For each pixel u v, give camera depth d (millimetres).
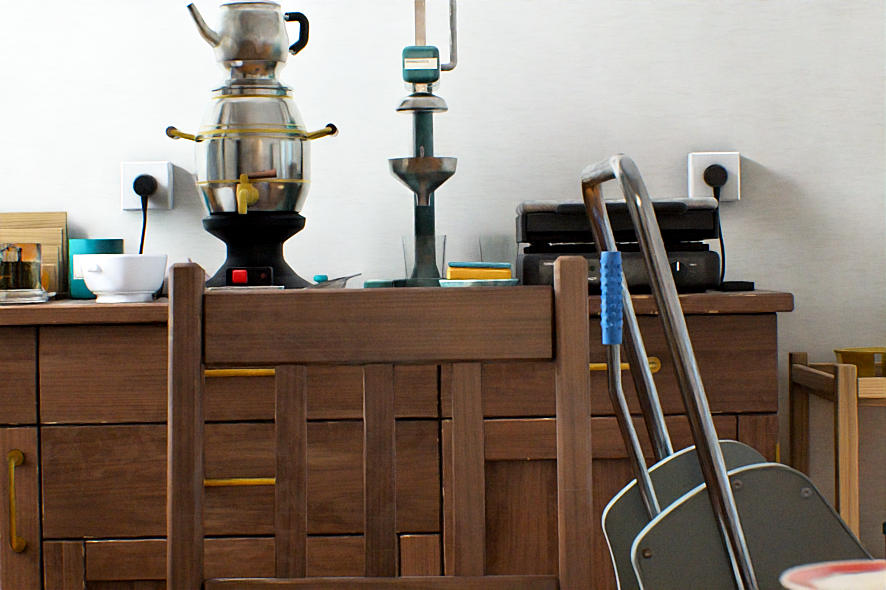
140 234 3223
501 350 1682
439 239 3223
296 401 1687
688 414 1647
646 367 1958
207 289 2823
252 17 2969
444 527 2770
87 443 2767
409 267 3224
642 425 2767
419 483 2769
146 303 2752
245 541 2770
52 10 3215
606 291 1797
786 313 3226
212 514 2770
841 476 2790
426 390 2766
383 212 3222
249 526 2770
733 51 3216
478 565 1664
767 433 2767
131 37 3216
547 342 1681
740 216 3222
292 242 3223
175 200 3222
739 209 3222
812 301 3225
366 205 3222
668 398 2766
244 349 1691
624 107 3218
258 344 1691
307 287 2818
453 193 3221
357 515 2770
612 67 3217
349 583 1662
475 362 1685
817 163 3220
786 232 3223
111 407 2766
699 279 2822
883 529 2909
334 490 2769
